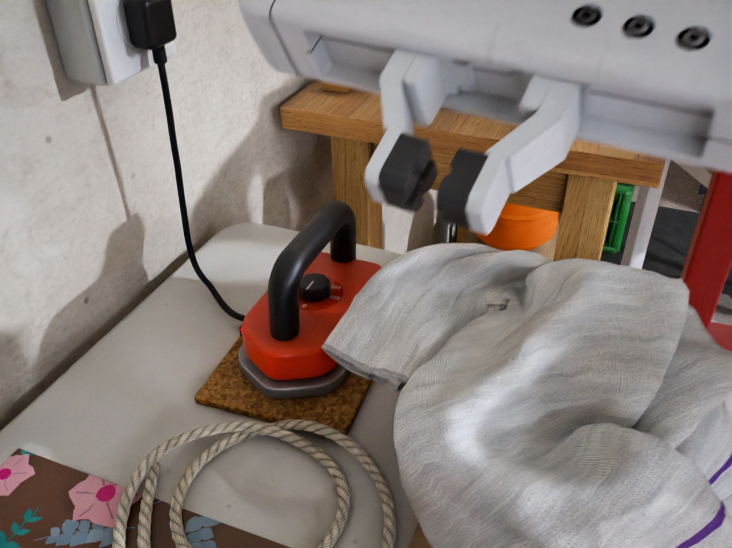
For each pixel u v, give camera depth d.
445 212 0.200
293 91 0.923
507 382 0.405
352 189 0.953
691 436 0.394
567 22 0.198
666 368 0.408
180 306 0.661
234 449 0.517
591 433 0.401
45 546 0.452
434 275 0.492
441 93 0.230
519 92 0.217
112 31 0.523
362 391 0.554
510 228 1.472
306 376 0.544
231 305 0.662
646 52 0.186
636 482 0.362
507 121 0.227
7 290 0.544
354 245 0.623
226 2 0.738
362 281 0.602
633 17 0.192
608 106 0.209
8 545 0.453
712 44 0.182
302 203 1.024
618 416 0.401
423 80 0.215
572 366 0.414
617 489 0.363
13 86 0.509
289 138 0.941
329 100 0.879
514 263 0.468
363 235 0.990
